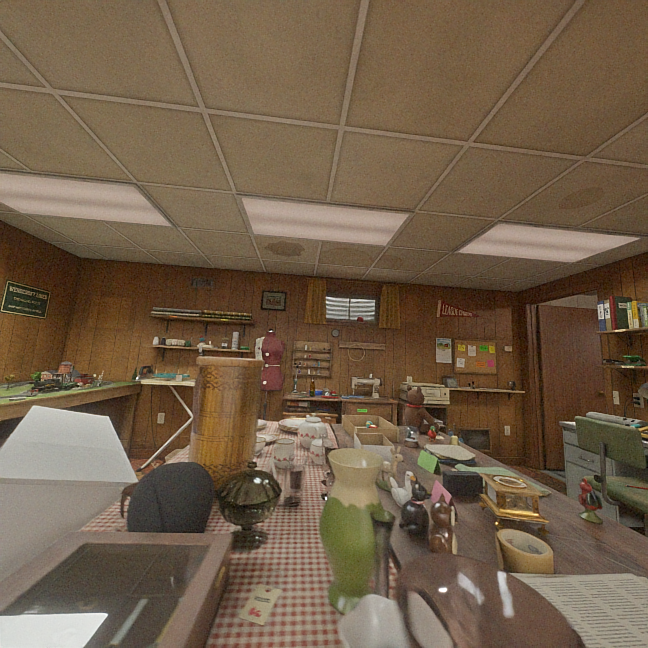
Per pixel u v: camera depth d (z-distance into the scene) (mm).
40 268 2780
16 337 2588
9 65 1065
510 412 3521
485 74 1010
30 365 2741
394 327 3477
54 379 2142
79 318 3180
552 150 1340
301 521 707
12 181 1803
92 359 3134
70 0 856
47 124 1339
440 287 3663
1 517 692
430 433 1519
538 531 716
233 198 1887
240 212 2066
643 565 607
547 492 924
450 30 884
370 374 3226
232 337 3316
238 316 3194
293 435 1500
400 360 3476
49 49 1001
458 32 888
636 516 1914
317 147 1396
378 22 872
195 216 2161
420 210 1916
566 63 961
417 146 1357
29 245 2654
